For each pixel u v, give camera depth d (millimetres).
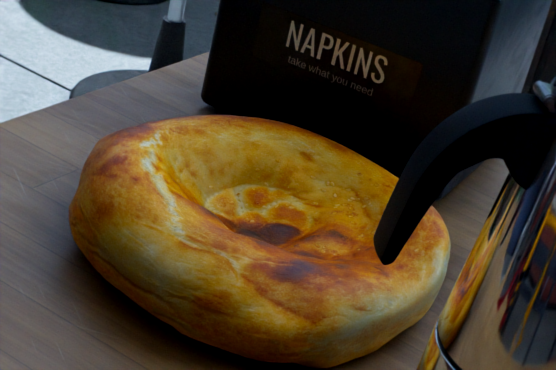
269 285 606
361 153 813
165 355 600
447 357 518
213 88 854
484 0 736
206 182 712
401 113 788
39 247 662
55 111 813
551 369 487
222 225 647
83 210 645
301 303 602
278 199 724
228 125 745
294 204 723
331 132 819
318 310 601
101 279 647
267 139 744
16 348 580
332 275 621
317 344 598
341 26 789
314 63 808
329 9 789
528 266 481
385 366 631
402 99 785
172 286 602
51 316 609
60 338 594
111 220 629
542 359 486
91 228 635
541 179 474
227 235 624
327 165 743
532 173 477
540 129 468
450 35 754
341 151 754
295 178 733
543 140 470
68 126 798
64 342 592
